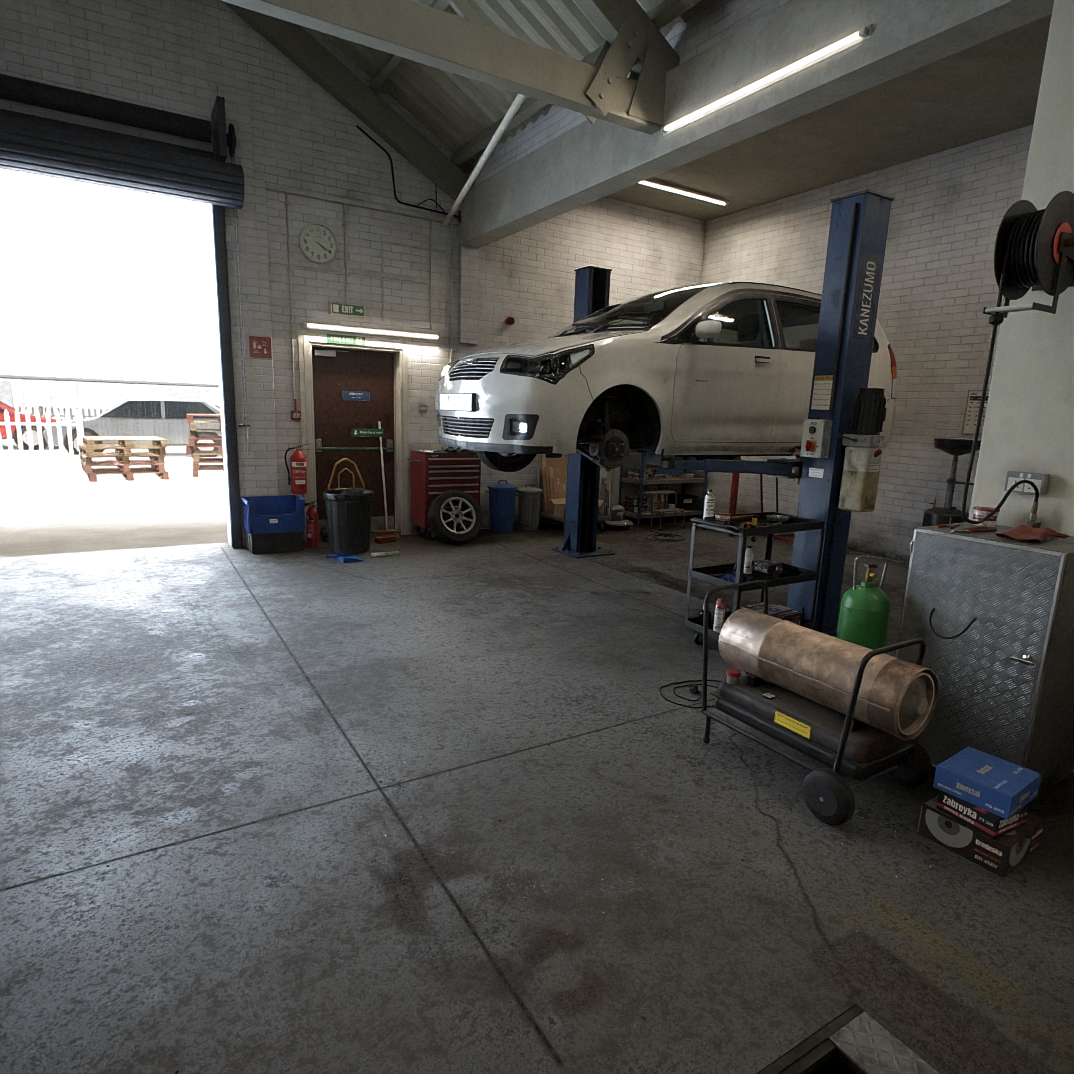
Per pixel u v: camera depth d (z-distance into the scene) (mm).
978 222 6349
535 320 8167
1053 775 2730
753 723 2912
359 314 7014
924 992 1788
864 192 4088
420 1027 1637
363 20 3566
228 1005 1678
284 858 2223
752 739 2866
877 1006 1740
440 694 3526
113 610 4708
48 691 3400
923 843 2420
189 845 2271
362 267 7008
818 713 2761
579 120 5635
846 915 2056
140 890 2057
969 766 2427
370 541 7360
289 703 3360
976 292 6409
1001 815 2267
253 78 6194
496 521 8048
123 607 4782
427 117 6974
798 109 3904
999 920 2057
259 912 1985
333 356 7160
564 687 3670
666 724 3276
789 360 5065
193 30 5896
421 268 7329
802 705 2832
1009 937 1990
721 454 4946
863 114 5841
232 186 5912
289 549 6731
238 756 2846
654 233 8829
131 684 3516
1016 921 2055
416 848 2296
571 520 7098
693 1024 1670
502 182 6560
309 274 6756
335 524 6641
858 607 2918
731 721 3332
